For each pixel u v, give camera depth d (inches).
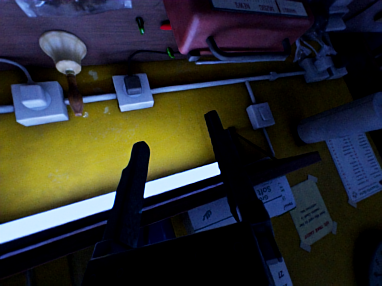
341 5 21.96
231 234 2.56
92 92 16.80
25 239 9.34
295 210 19.91
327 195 21.76
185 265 2.53
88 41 14.55
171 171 17.15
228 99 20.97
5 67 14.72
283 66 24.90
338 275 19.59
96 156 15.62
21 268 7.64
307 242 19.38
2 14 11.00
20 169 13.90
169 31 15.93
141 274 2.70
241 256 2.31
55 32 12.86
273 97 23.03
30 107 13.69
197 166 17.99
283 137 21.95
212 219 11.72
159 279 2.54
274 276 16.97
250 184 3.44
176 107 18.86
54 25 12.57
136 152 6.20
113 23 13.67
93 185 15.04
